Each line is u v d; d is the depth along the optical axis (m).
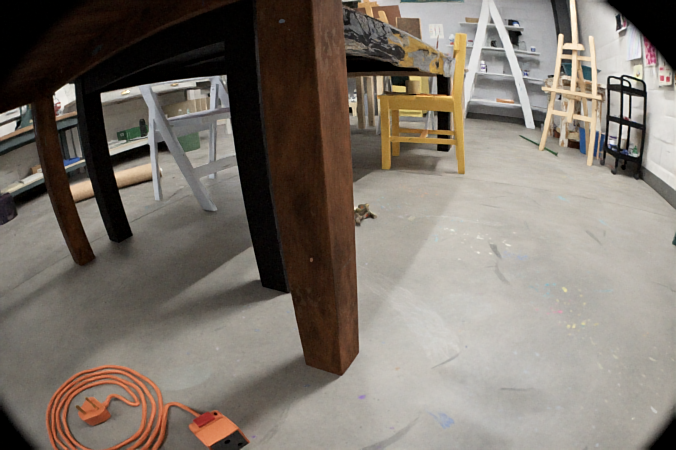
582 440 0.349
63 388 0.471
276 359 0.601
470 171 1.733
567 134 2.628
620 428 0.340
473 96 4.453
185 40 0.551
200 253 1.001
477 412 0.456
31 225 1.422
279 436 0.439
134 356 0.589
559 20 2.831
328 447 0.420
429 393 0.508
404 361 0.583
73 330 0.646
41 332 0.622
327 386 0.538
